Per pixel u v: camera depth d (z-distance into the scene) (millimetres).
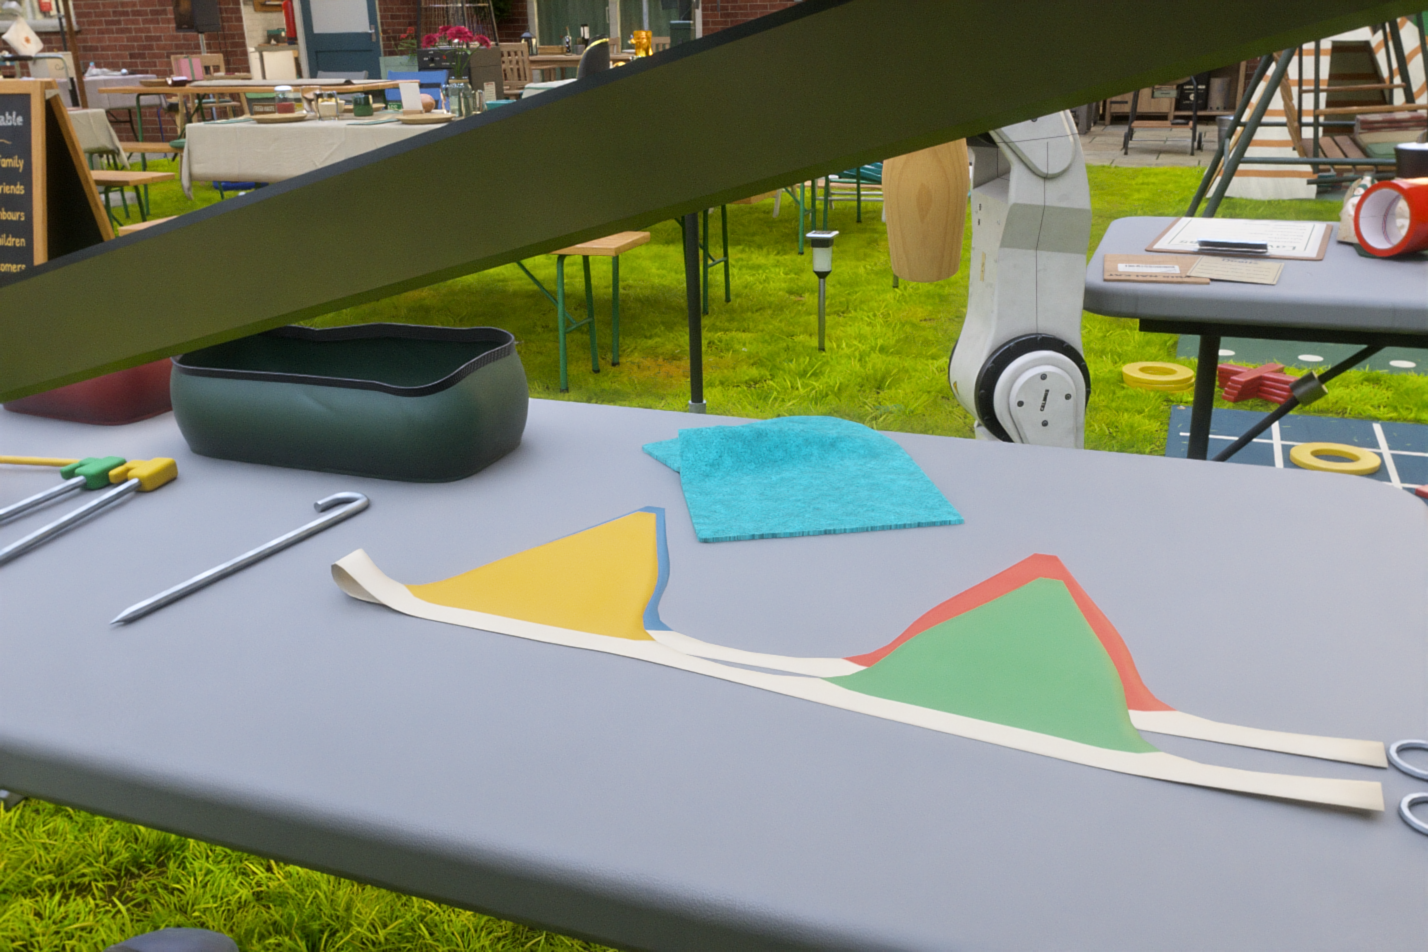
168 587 781
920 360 4029
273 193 182
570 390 3795
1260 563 775
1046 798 550
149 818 601
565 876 517
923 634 696
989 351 1515
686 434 946
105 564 817
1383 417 3393
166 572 803
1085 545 807
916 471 934
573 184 163
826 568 784
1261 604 722
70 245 4546
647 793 561
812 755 586
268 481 960
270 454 982
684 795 558
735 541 828
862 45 144
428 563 806
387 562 809
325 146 4168
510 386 979
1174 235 1866
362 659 686
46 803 1808
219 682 666
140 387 1101
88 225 4459
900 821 537
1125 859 509
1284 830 524
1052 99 139
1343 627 693
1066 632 694
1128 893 489
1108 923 474
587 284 3879
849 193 7148
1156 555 790
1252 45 130
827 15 145
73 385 1093
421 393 920
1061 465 950
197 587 774
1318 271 1611
